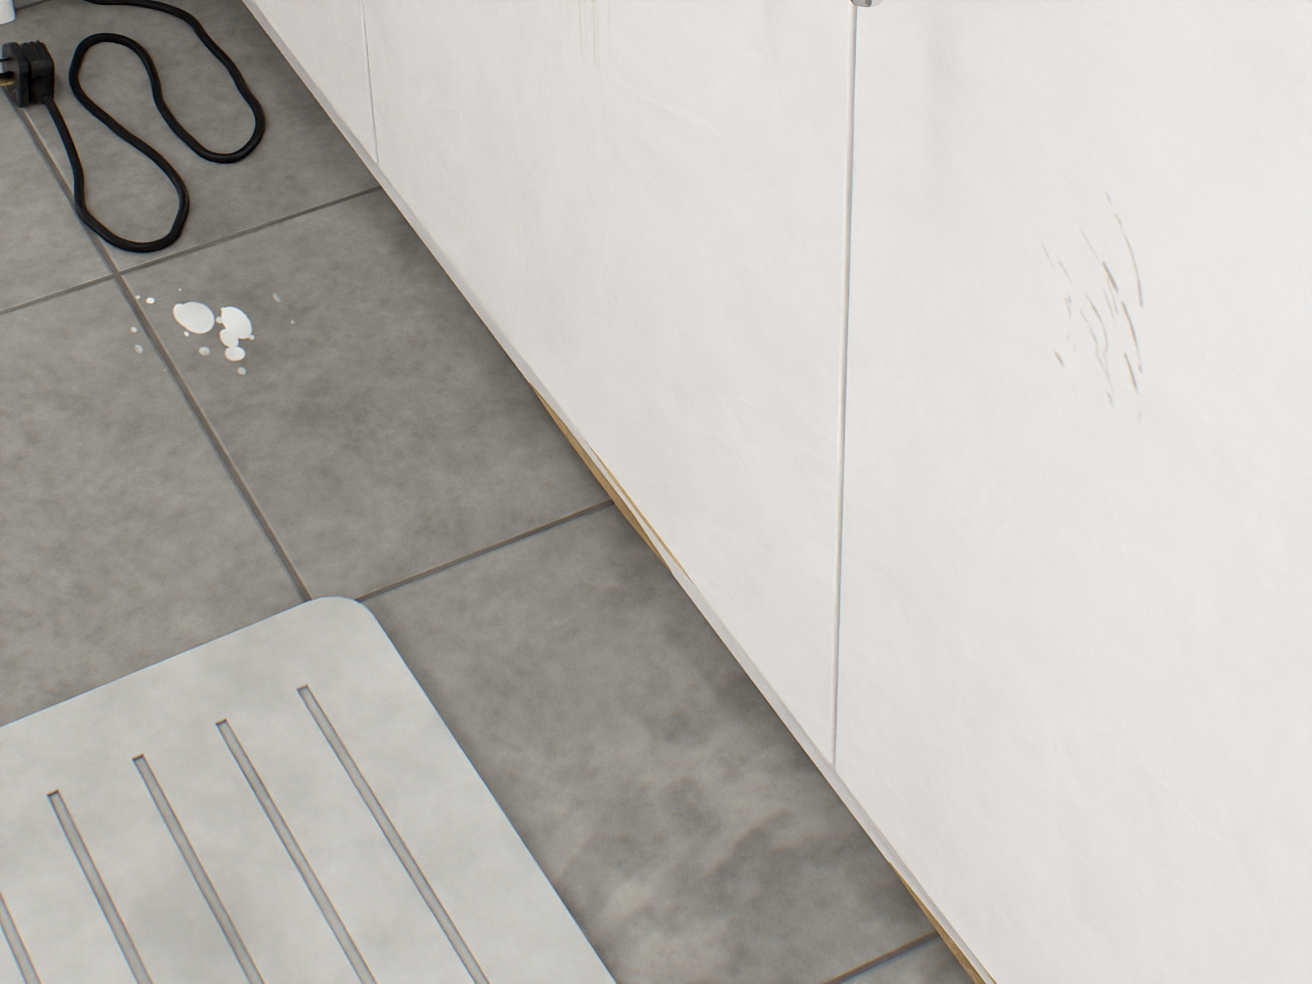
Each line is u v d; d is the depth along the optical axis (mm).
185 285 1547
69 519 1396
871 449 968
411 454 1427
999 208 832
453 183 1320
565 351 1241
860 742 1057
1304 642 746
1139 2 729
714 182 1027
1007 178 822
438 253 1550
